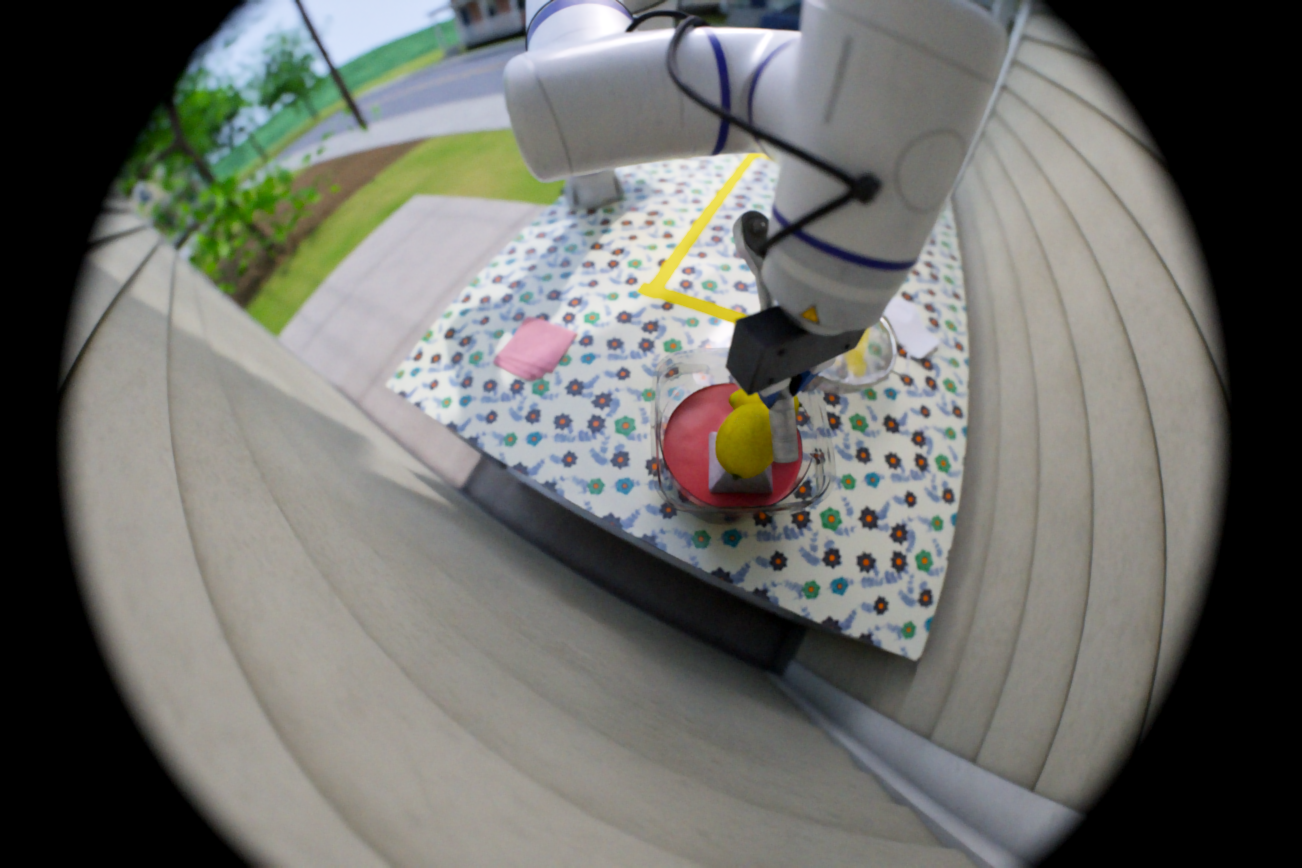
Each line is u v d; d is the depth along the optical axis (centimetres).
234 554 14.3
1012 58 45.9
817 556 53.9
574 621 59.9
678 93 16.2
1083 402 31.3
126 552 6.1
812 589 51.8
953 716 32.0
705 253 85.3
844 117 10.8
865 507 56.2
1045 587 28.4
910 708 41.6
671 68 13.6
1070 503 29.4
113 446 8.4
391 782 9.5
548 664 33.7
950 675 38.3
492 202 273.1
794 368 27.0
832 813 21.1
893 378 66.0
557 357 74.6
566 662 38.5
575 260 88.6
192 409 21.9
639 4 37.9
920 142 9.8
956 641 41.3
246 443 29.0
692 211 94.1
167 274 43.3
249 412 36.3
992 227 69.4
